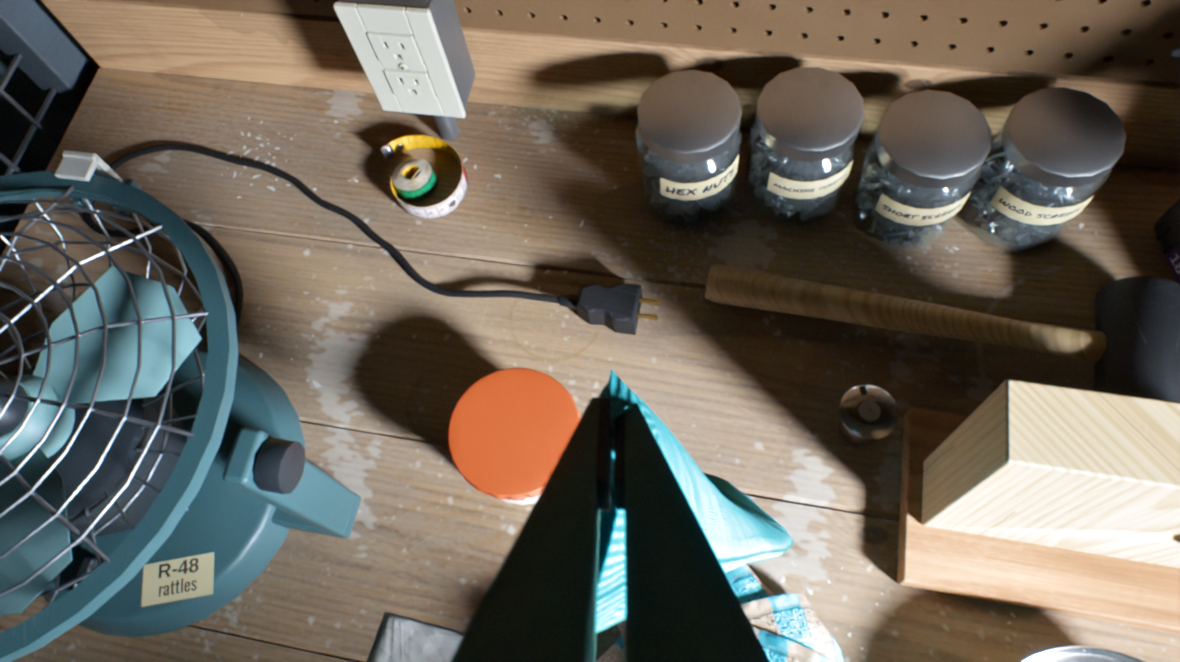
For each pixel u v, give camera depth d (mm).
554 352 663
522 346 668
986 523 529
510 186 730
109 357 512
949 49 603
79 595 412
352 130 772
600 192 719
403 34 608
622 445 157
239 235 737
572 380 652
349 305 698
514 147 747
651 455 150
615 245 696
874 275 662
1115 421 423
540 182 729
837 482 600
